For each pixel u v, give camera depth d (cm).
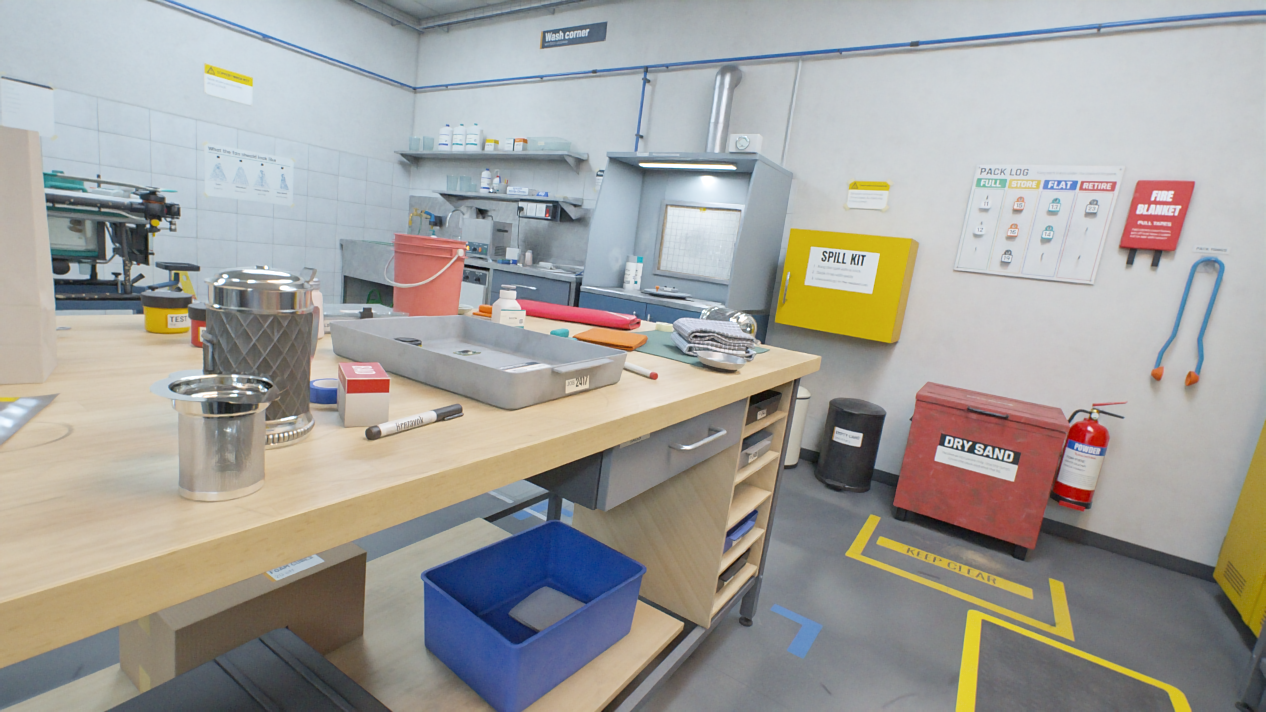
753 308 317.8
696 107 359.4
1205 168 232.7
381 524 48.9
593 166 408.0
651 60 375.1
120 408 58.6
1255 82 222.9
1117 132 247.1
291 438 54.3
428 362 80.2
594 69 394.8
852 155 309.2
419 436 61.4
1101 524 259.7
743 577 160.6
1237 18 224.4
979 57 273.3
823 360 326.2
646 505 148.9
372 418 62.4
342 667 112.3
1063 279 260.2
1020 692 157.3
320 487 47.0
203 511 41.1
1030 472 232.8
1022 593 211.7
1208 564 240.5
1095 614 203.4
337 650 116.5
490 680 106.1
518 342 109.4
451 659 114.0
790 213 331.1
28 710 95.0
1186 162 235.7
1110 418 255.2
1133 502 252.8
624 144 391.8
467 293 395.9
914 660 166.1
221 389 46.4
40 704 96.5
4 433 49.2
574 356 103.0
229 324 50.1
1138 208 242.0
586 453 72.7
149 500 41.7
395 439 59.7
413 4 470.8
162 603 36.2
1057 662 172.8
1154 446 247.5
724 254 338.2
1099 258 252.5
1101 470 258.3
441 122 496.8
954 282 286.1
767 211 306.7
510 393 73.5
